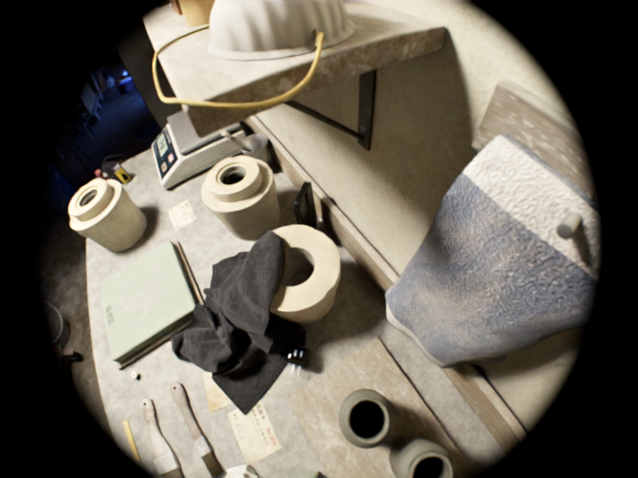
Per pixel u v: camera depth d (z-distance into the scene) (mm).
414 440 345
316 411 450
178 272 613
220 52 170
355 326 543
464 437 407
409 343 513
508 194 147
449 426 422
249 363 495
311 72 146
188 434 452
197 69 164
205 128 146
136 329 541
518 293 172
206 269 657
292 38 150
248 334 519
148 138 2140
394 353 505
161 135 923
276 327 510
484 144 194
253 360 506
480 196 165
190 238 718
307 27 148
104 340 571
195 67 167
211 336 536
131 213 691
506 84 156
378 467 389
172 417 471
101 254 723
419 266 288
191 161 808
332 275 453
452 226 202
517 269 162
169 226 752
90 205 589
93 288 658
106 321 557
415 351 503
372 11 207
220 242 700
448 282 238
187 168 817
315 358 516
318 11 146
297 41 152
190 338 508
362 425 421
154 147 925
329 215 624
